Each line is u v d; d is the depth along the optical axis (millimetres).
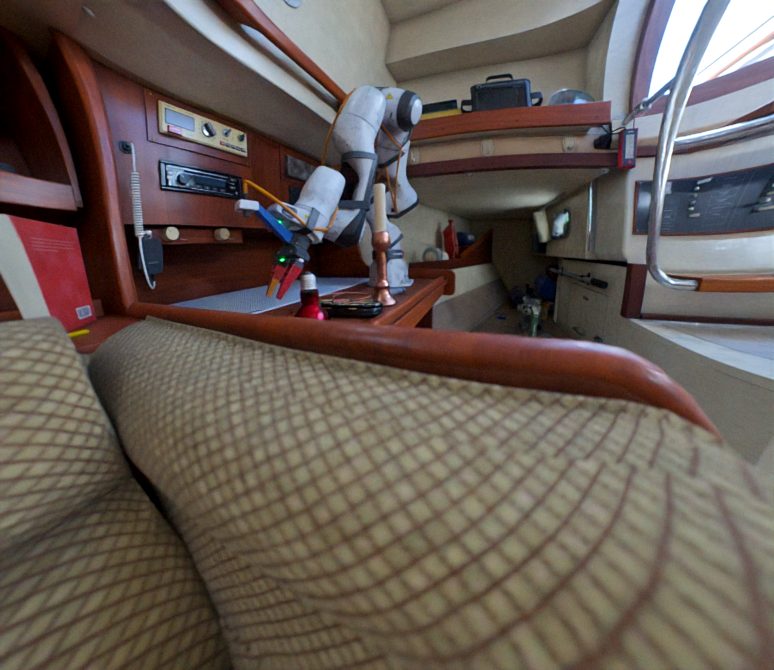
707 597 59
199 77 443
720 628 57
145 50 358
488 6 738
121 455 177
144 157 447
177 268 782
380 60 911
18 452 130
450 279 1125
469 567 76
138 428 166
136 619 142
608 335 931
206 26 356
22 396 138
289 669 131
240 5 355
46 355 156
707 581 61
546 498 86
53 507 142
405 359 197
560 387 154
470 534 84
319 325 235
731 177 601
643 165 682
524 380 164
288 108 650
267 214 464
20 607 131
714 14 443
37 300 283
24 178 329
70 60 327
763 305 628
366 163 587
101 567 147
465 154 934
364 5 704
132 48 351
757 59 968
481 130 835
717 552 64
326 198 521
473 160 917
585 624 60
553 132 783
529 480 95
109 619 138
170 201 520
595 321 1071
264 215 460
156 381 192
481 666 64
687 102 595
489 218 2427
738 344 496
